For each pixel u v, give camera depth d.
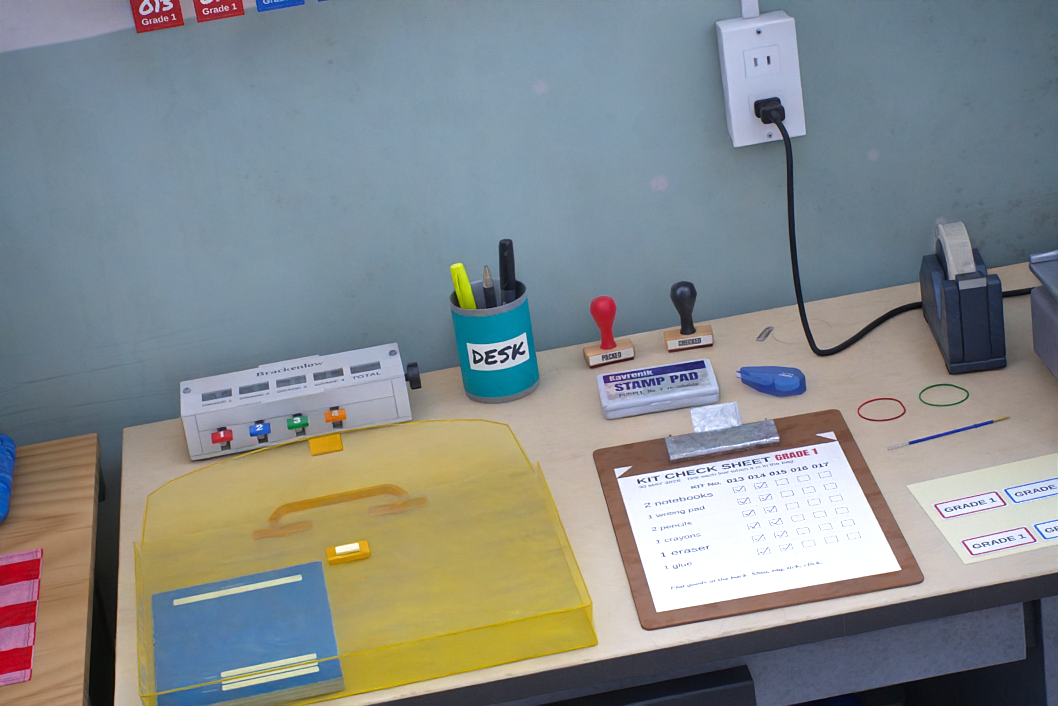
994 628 2.042
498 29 2.410
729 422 2.267
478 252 2.498
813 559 2.053
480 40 2.412
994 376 2.320
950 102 2.503
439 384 2.475
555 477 2.258
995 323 2.311
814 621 1.981
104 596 2.592
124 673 2.047
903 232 2.552
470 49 2.414
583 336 2.549
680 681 2.015
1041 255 2.280
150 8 2.287
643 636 1.986
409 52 2.407
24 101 2.375
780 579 2.031
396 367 2.397
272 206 2.449
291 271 2.479
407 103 2.427
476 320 2.381
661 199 2.502
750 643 1.981
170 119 2.401
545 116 2.451
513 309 2.384
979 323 2.310
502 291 2.420
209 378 2.435
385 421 2.398
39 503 2.357
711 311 2.557
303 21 2.381
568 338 2.548
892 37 2.467
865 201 2.532
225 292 2.478
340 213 2.462
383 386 2.383
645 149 2.478
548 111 2.449
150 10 2.289
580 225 2.501
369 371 2.397
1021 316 2.431
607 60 2.437
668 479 2.217
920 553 2.044
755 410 2.325
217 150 2.419
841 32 2.458
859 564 2.035
